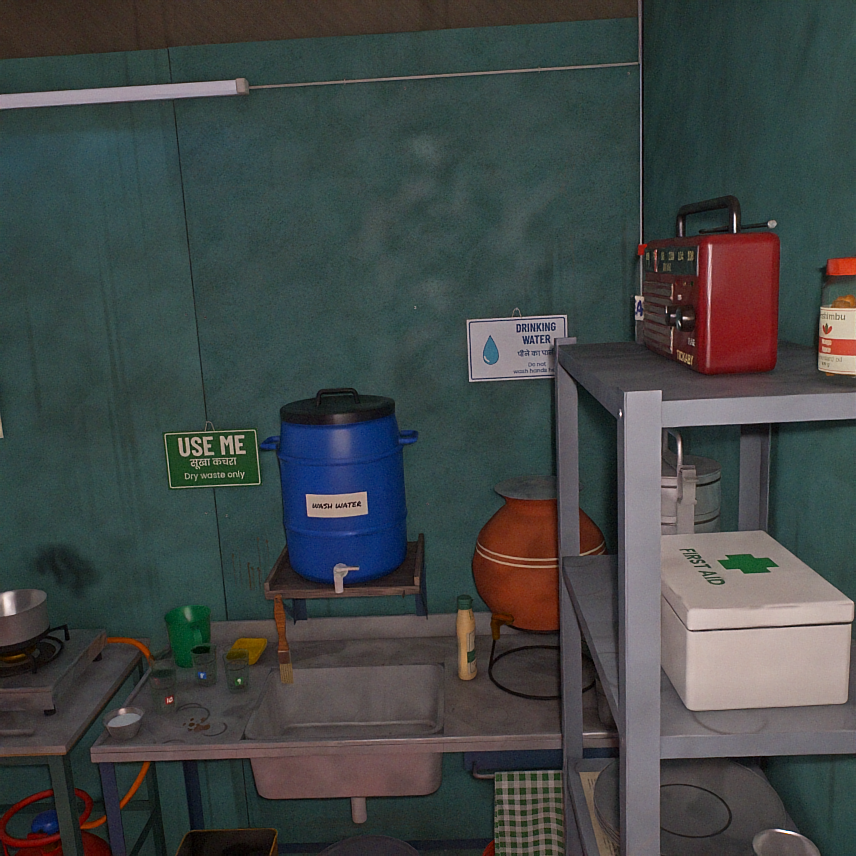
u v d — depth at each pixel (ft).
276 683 6.653
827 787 3.572
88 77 6.454
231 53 6.387
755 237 2.697
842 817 3.439
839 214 3.228
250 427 6.961
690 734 2.612
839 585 3.371
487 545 6.020
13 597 6.610
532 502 5.885
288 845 7.572
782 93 3.716
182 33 6.442
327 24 6.398
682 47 5.215
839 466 3.324
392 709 6.706
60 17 6.459
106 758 5.660
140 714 5.945
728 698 2.722
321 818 7.666
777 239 2.699
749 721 2.666
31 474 7.101
